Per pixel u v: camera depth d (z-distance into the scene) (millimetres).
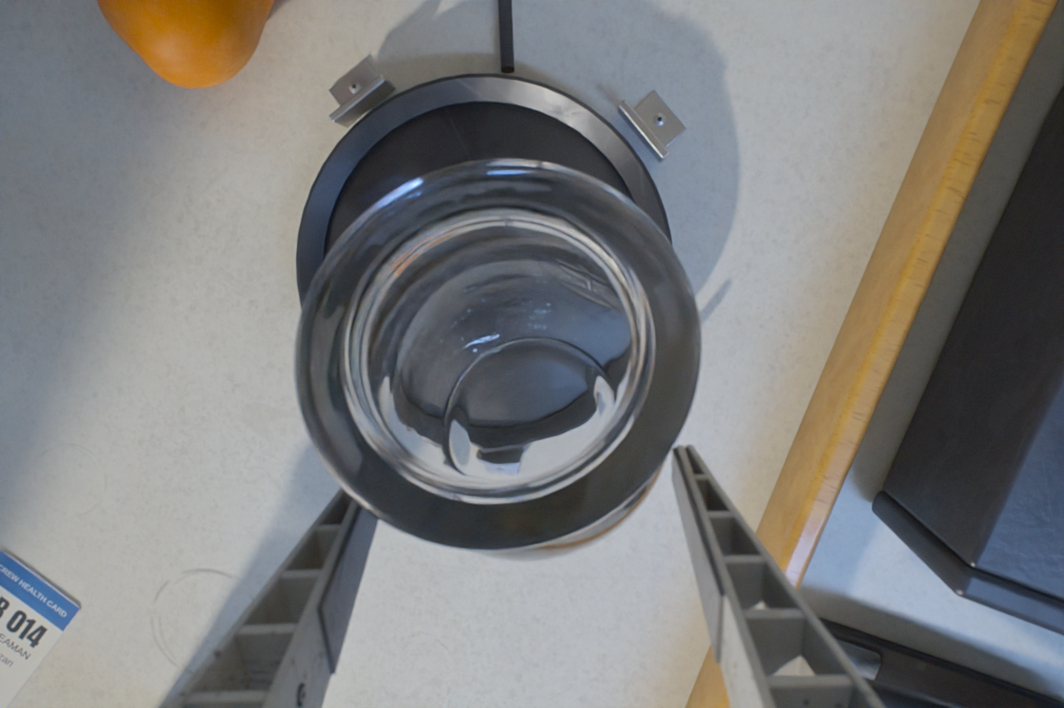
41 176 399
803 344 375
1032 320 299
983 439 302
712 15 359
